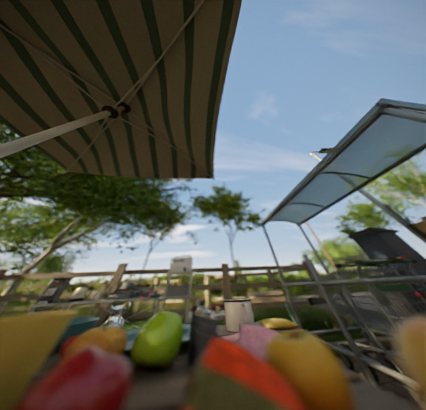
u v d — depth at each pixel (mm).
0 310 3122
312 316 2441
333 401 112
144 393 167
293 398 102
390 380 1200
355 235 2287
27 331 142
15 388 127
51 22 711
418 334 82
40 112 1035
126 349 256
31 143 543
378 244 2002
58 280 1700
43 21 709
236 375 108
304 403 114
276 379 111
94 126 1245
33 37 779
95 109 1140
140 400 157
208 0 686
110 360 118
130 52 851
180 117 1126
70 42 786
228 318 401
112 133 1316
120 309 412
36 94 954
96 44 799
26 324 144
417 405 952
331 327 2285
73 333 309
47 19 701
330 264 39042
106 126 1246
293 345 143
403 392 1067
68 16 691
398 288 1186
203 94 961
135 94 1082
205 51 820
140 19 728
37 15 689
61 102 1029
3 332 136
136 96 1095
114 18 711
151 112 1172
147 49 848
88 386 100
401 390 1087
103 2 659
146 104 1134
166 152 1445
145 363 204
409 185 9383
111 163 1464
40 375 196
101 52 836
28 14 688
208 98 968
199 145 1295
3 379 123
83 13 683
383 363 1297
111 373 111
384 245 1936
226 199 4509
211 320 221
